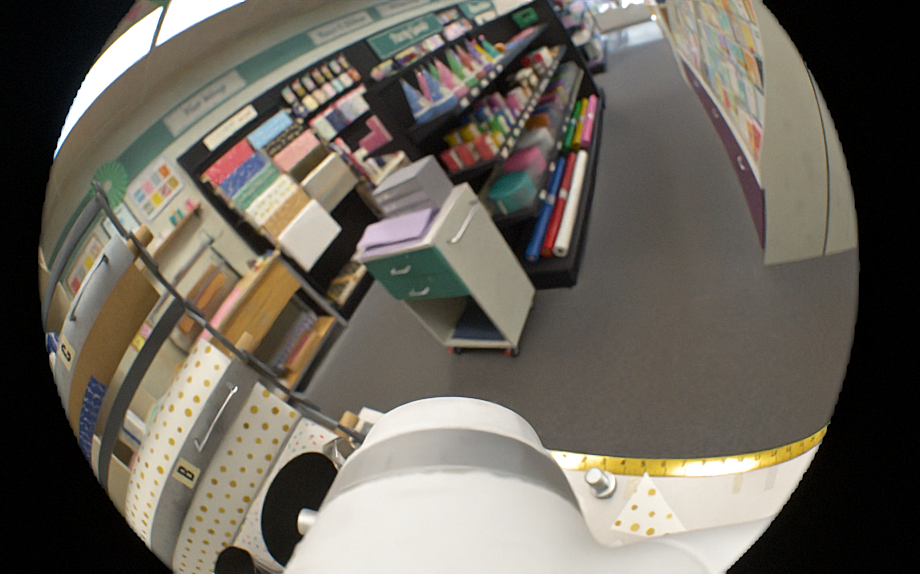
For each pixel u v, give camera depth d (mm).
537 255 1889
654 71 3262
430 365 2025
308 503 287
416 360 2127
